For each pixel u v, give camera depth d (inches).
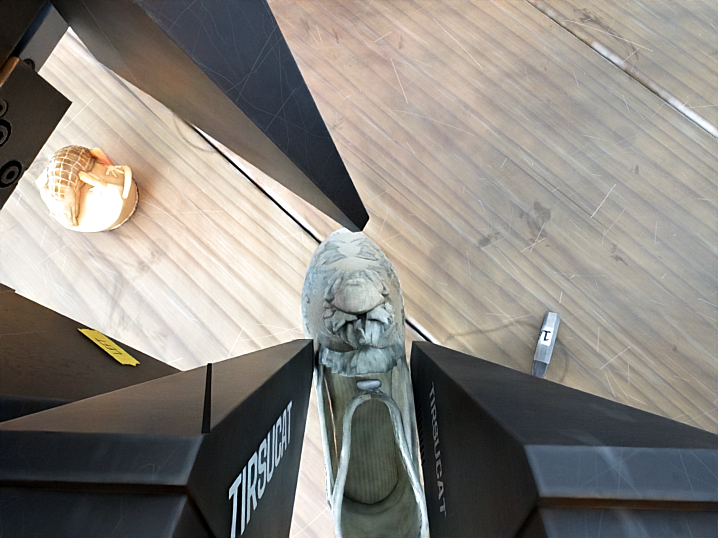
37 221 8.69
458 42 9.20
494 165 8.64
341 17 9.39
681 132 8.66
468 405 2.34
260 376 2.75
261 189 8.98
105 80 9.26
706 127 8.73
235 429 1.99
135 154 8.91
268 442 2.66
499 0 9.36
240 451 2.08
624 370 7.82
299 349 4.11
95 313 8.30
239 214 8.60
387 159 8.73
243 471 2.10
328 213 4.83
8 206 8.77
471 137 8.77
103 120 9.08
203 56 2.66
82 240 8.59
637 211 8.38
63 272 8.47
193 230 8.56
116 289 8.37
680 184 8.46
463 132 8.80
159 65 3.12
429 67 9.10
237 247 8.47
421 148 8.76
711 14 9.15
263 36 2.91
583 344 7.93
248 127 3.33
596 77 8.95
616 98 8.85
